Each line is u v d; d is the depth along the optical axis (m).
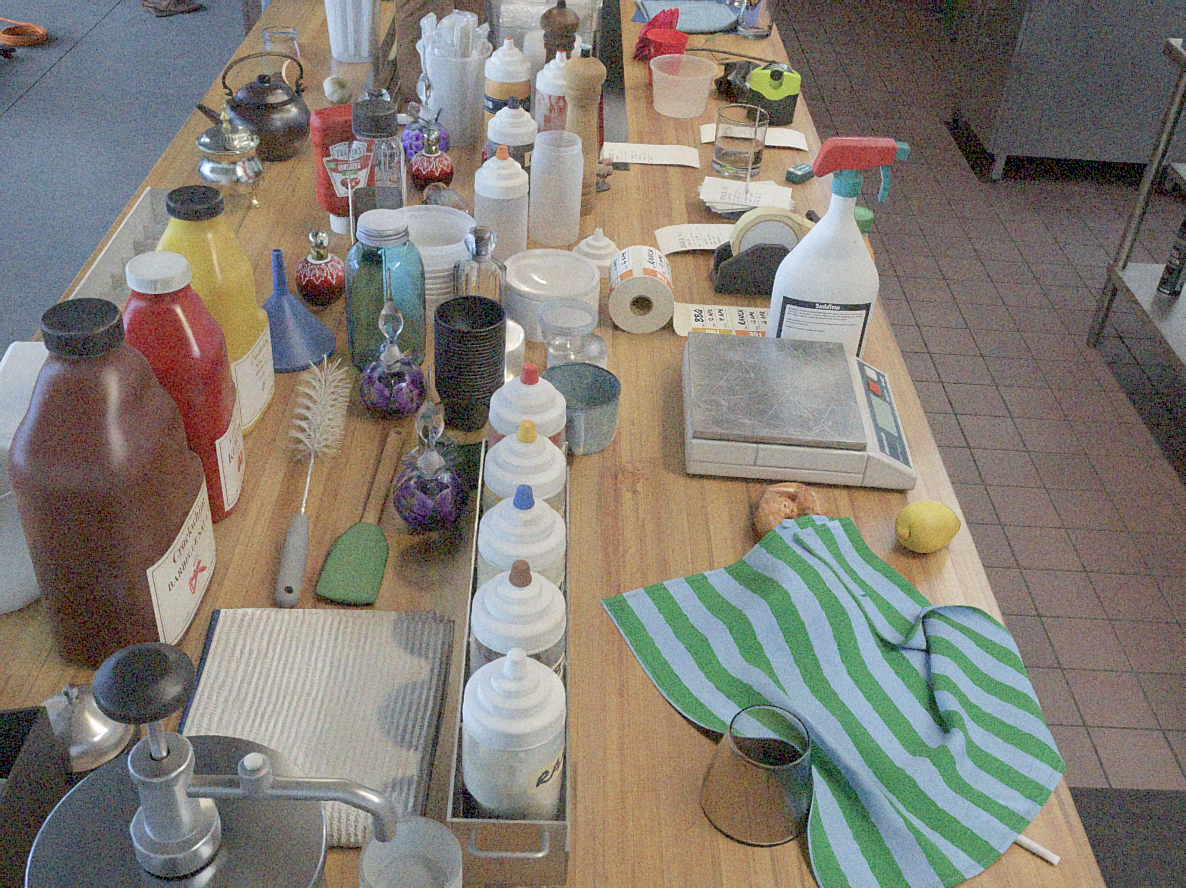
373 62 2.226
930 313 3.815
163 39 5.338
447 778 0.952
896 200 4.487
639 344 1.494
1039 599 2.771
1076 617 2.733
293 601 1.083
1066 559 2.892
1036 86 4.417
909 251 4.155
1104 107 4.463
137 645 0.625
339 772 0.931
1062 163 4.883
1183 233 3.326
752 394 1.303
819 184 1.919
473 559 1.052
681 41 2.156
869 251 1.482
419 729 0.969
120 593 0.964
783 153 2.011
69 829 0.698
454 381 1.274
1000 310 3.861
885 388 1.391
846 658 1.076
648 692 1.038
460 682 0.937
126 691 0.598
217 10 5.702
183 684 0.609
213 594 1.098
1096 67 4.376
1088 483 3.144
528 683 0.812
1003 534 2.952
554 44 1.836
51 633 1.009
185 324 1.067
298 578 1.100
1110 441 3.307
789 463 1.262
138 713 0.595
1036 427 3.338
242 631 1.042
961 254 4.163
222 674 1.005
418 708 0.986
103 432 0.905
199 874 0.679
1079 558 2.901
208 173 1.672
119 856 0.685
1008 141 4.539
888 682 1.065
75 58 5.083
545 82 1.795
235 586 1.108
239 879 0.678
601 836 0.919
